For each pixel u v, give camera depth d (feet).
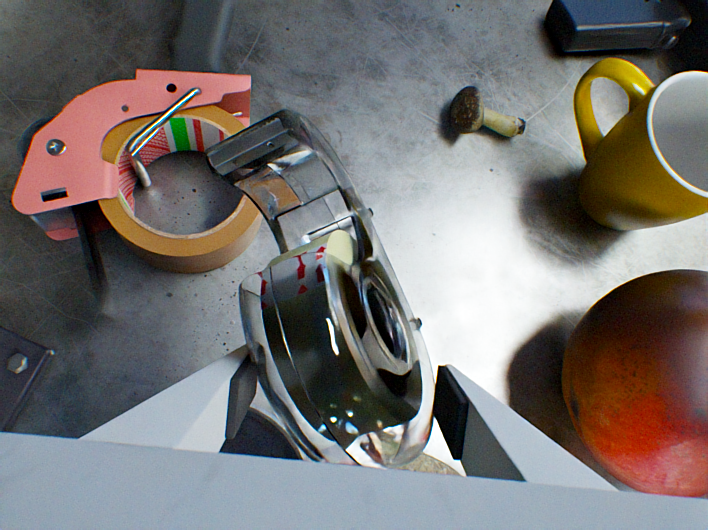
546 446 0.339
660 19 1.568
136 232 1.120
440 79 1.534
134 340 1.241
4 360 1.151
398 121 1.482
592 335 1.167
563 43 1.576
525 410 1.360
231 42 1.450
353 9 1.537
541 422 1.360
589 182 1.420
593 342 1.155
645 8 1.582
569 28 1.539
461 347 1.368
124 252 1.281
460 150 1.494
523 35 1.617
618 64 1.245
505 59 1.587
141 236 1.120
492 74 1.567
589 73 1.283
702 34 1.565
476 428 0.392
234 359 0.458
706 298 1.113
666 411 1.041
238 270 1.317
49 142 1.100
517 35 1.613
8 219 1.253
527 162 1.521
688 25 1.592
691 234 1.560
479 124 1.415
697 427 1.028
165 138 1.254
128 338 1.240
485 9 1.615
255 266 1.326
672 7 1.596
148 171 1.334
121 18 1.412
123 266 1.273
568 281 1.460
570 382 1.219
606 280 1.480
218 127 1.193
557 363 1.402
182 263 1.187
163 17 1.433
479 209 1.463
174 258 1.144
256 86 1.433
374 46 1.522
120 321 1.245
